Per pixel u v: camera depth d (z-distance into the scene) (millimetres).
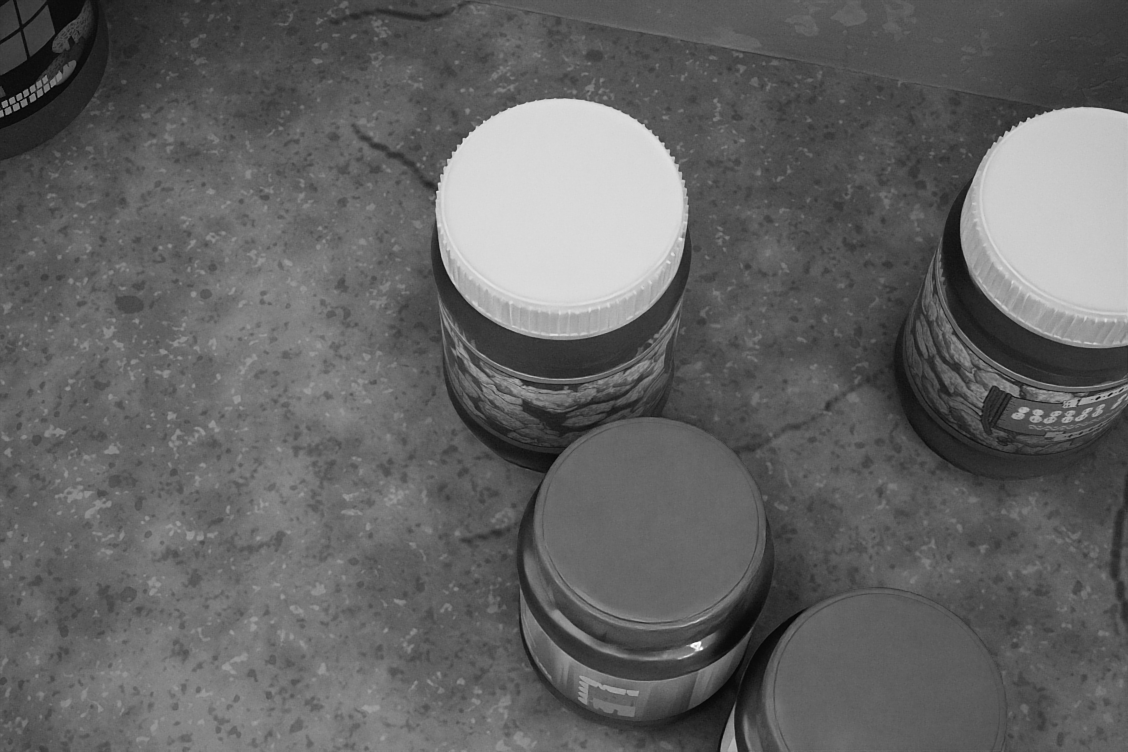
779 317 636
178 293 637
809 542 599
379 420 617
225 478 607
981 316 521
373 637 583
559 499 498
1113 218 508
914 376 587
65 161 660
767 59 683
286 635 583
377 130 667
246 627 584
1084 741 572
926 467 612
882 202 656
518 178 511
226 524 600
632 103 674
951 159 665
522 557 515
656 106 673
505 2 691
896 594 488
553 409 548
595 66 681
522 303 494
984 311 520
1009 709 576
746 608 508
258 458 610
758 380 625
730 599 487
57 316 632
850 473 610
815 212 654
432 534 599
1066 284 498
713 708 575
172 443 612
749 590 500
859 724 471
